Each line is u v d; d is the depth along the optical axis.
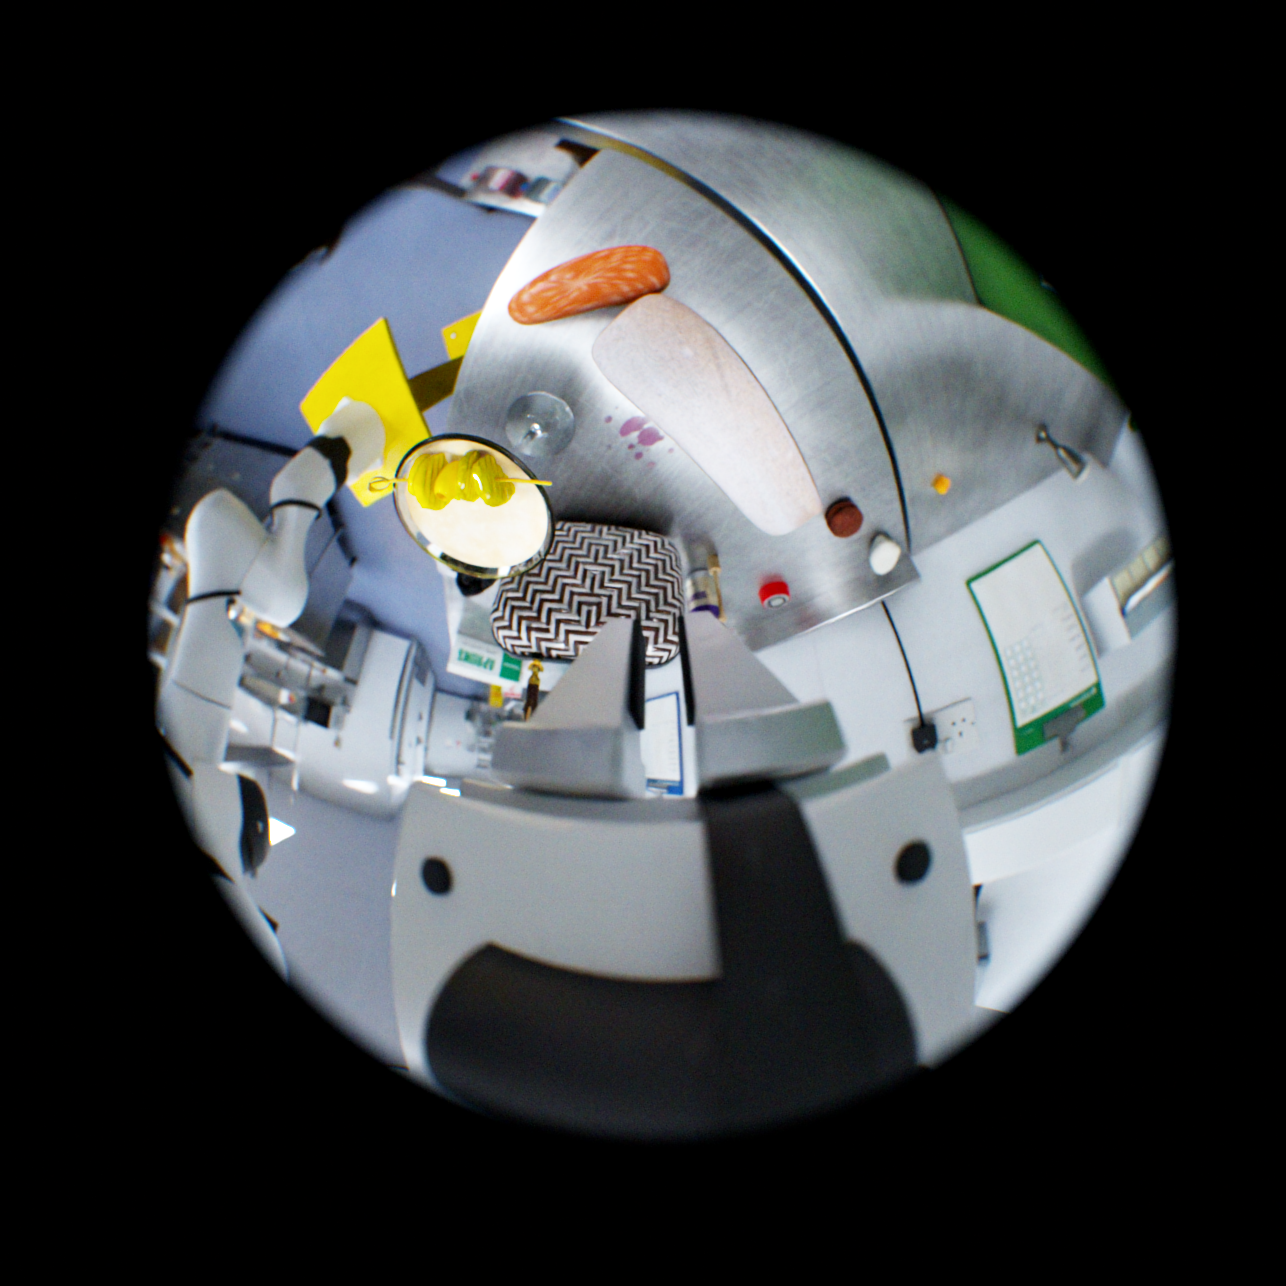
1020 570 0.149
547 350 0.120
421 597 1.842
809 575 0.418
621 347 0.107
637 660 0.059
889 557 0.299
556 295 0.068
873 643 0.409
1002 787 0.113
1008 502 0.157
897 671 0.356
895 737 0.323
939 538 0.299
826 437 0.193
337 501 0.677
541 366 0.132
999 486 0.144
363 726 1.641
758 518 0.251
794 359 0.127
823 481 0.246
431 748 4.973
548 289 0.061
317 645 0.768
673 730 0.776
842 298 0.060
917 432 0.154
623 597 0.244
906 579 0.334
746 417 0.153
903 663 0.349
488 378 0.126
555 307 0.077
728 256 0.050
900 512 0.261
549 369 0.136
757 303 0.086
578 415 0.184
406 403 0.182
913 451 0.179
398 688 2.184
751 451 0.180
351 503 0.757
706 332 0.098
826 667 0.481
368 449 0.189
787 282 0.061
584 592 0.235
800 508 0.238
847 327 0.085
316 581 0.674
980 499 0.188
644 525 0.322
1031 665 0.121
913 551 0.345
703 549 0.365
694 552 0.371
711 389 0.134
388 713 1.974
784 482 0.207
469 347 0.092
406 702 2.424
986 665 0.206
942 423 0.126
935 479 0.200
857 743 0.380
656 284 0.071
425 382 0.243
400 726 2.236
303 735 0.861
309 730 0.964
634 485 0.265
